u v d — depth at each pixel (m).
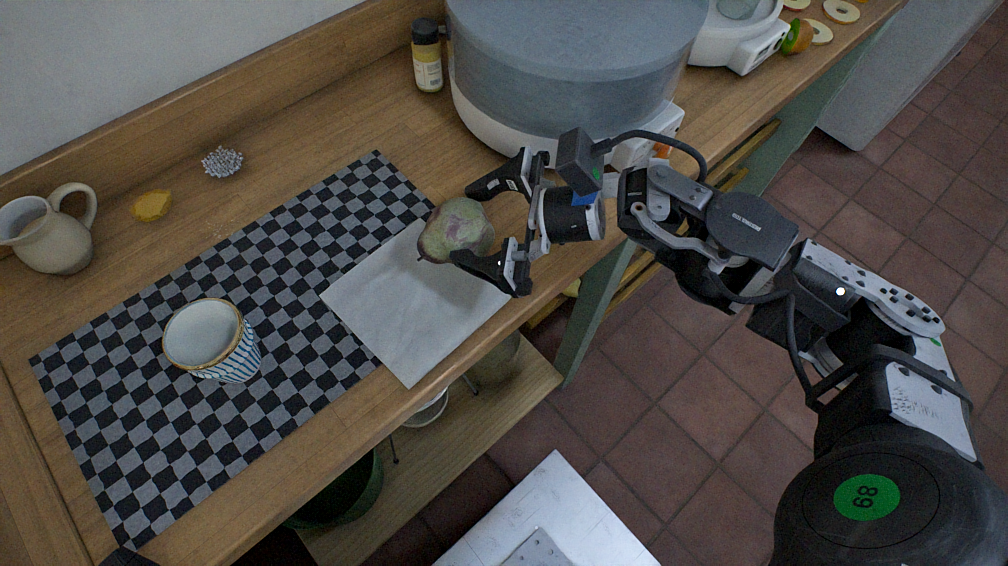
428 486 1.238
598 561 0.865
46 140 0.586
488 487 1.359
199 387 0.551
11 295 0.599
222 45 0.655
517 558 0.854
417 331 0.588
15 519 0.485
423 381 0.568
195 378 0.556
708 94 0.808
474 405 1.338
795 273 0.399
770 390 1.515
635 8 0.774
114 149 0.629
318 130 0.742
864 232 1.809
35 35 0.514
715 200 0.430
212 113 0.687
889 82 1.713
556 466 0.937
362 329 0.588
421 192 0.690
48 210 0.557
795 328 0.419
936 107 2.149
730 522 1.337
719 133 0.767
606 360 1.544
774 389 1.517
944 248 1.789
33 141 0.578
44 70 0.540
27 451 0.516
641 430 1.446
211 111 0.684
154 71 0.619
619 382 1.512
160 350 0.570
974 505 0.211
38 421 0.531
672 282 1.682
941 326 0.384
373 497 1.159
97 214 0.659
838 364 0.415
